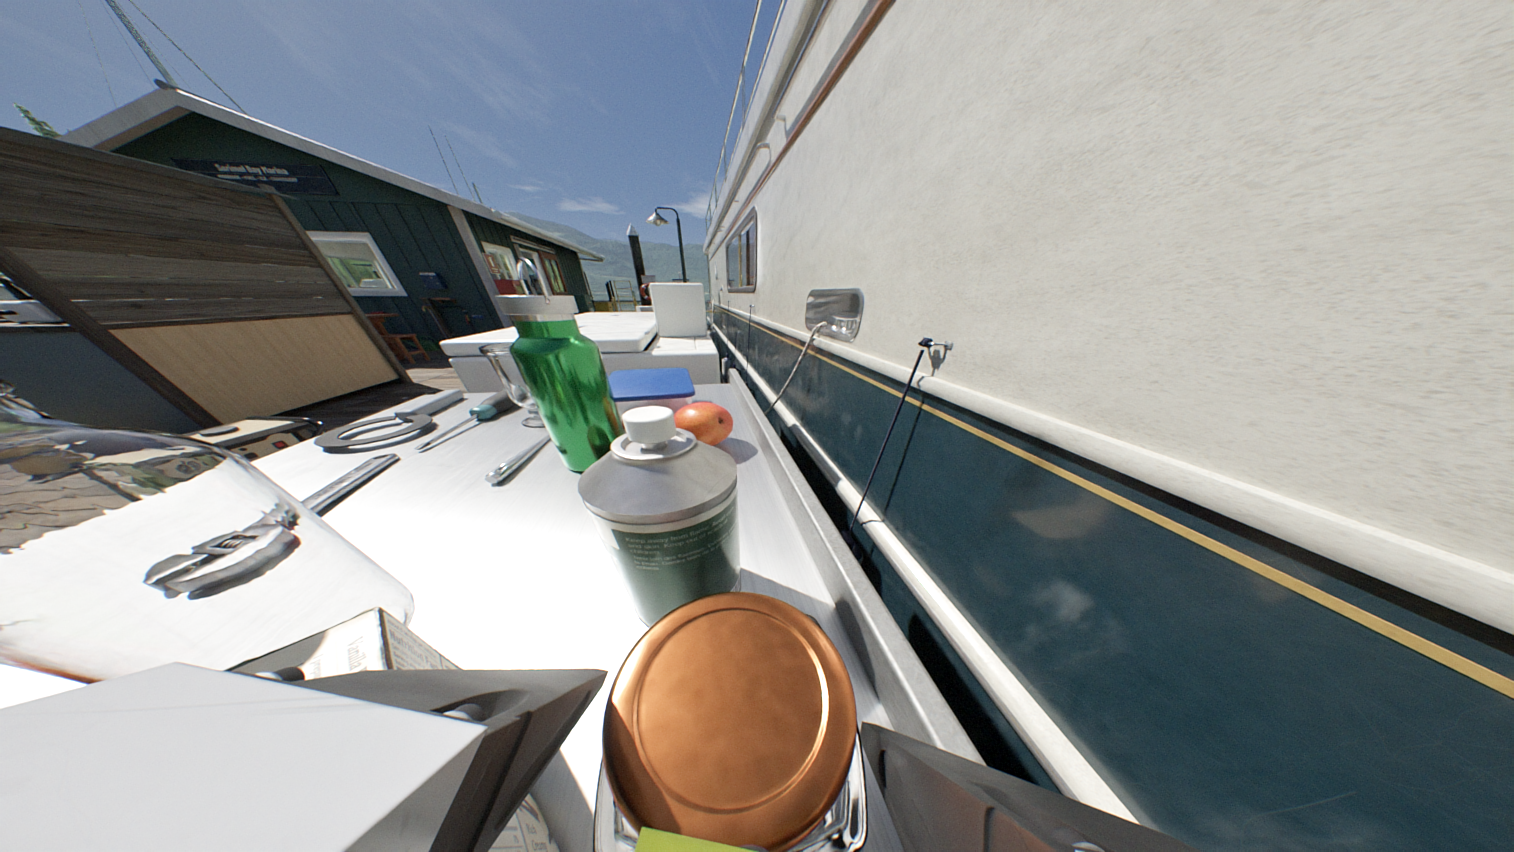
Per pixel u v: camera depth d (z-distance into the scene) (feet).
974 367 1.874
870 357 2.904
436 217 14.848
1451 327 0.686
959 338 1.956
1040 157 1.417
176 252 6.456
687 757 0.228
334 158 12.533
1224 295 0.972
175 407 6.264
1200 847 1.159
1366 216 0.759
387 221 14.673
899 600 2.946
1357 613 0.821
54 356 5.550
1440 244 0.688
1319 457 0.851
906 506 2.679
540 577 0.709
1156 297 1.114
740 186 7.192
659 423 0.392
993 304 1.713
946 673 2.417
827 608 0.641
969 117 1.729
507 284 16.119
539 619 0.618
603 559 0.757
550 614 0.628
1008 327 1.646
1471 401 0.676
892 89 2.289
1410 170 0.708
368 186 13.868
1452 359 0.689
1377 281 0.755
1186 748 1.166
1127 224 1.165
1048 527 1.560
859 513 3.310
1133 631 1.280
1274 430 0.913
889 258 2.535
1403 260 0.725
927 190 2.074
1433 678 0.743
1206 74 0.960
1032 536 1.644
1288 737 0.948
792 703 0.258
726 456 0.494
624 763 0.224
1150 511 1.188
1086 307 1.313
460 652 0.561
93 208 5.595
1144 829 0.171
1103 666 1.396
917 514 2.547
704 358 2.654
